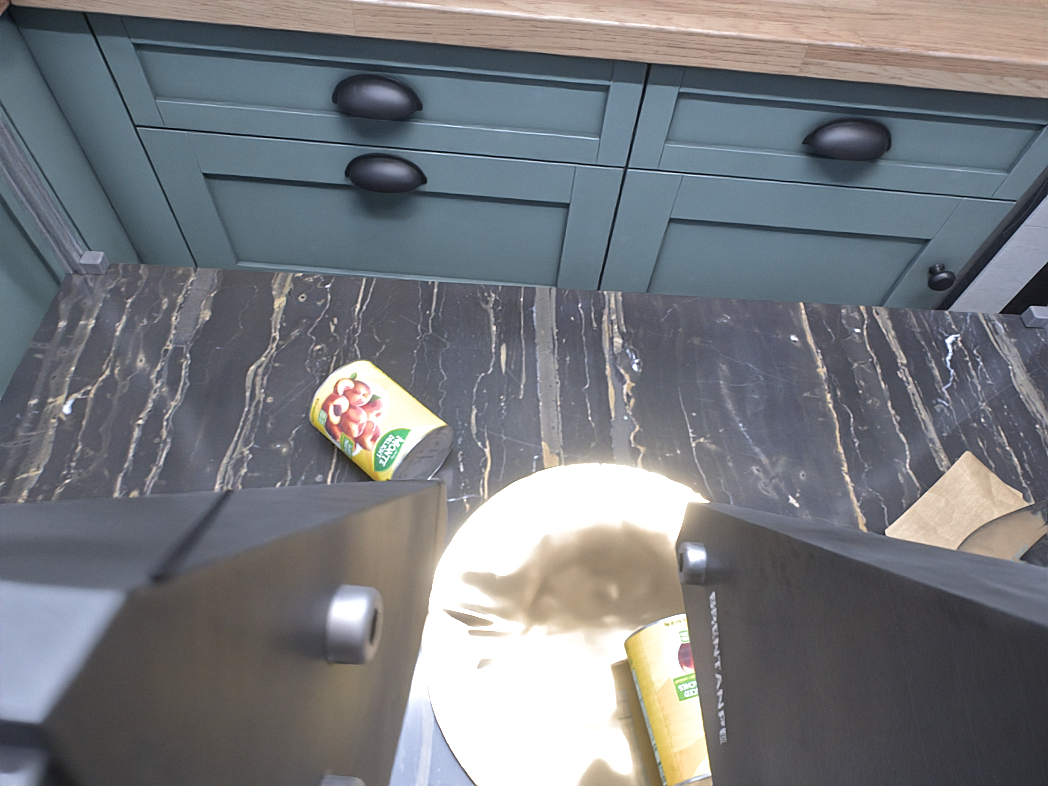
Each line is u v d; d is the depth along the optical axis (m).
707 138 0.829
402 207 0.936
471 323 0.730
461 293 0.752
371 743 0.072
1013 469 0.675
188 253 1.014
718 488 0.641
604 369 0.708
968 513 0.612
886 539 0.071
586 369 0.707
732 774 0.078
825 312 0.774
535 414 0.672
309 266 1.037
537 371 0.701
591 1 0.712
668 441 0.665
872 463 0.667
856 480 0.656
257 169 0.885
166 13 0.704
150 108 0.819
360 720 0.066
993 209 0.888
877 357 0.742
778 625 0.068
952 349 0.756
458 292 0.753
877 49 0.703
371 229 0.971
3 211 0.757
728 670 0.083
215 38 0.746
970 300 0.997
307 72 0.782
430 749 0.505
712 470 0.651
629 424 0.673
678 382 0.705
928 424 0.698
